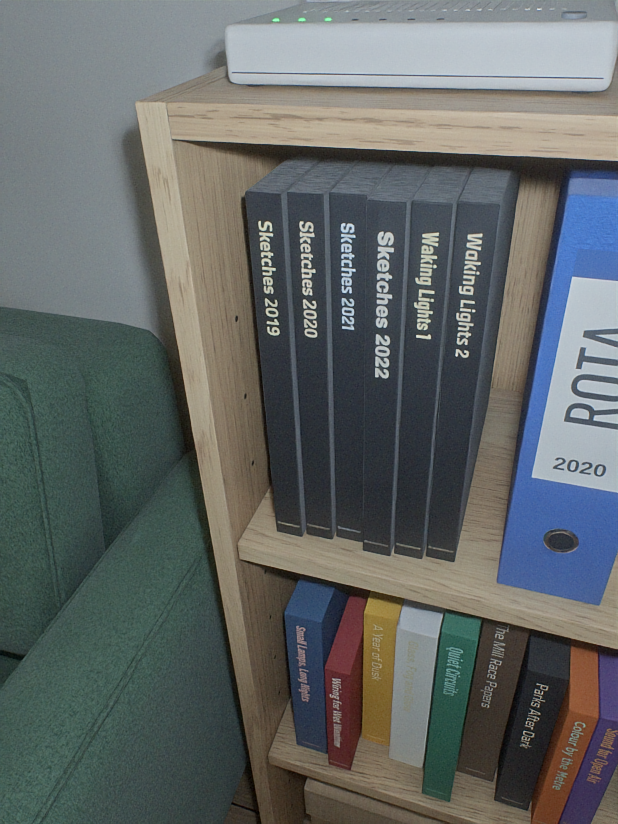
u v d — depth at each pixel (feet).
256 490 1.803
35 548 2.243
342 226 1.238
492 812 2.151
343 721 2.104
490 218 1.143
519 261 1.989
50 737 1.763
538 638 1.836
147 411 2.463
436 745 2.013
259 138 1.078
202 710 2.423
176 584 2.206
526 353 2.149
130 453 2.404
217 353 1.434
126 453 2.390
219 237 1.357
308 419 1.511
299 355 1.419
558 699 1.786
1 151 2.510
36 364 2.083
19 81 2.323
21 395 2.036
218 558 1.747
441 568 1.627
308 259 1.284
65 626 2.048
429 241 1.187
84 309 2.823
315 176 1.292
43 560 2.273
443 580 1.597
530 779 2.041
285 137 1.063
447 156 1.371
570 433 1.288
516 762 2.014
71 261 2.699
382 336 1.312
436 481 1.510
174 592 2.189
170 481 2.584
